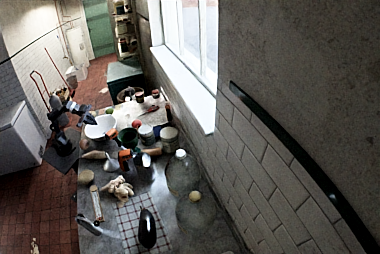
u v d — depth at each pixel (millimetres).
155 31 1485
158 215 810
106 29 5086
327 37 179
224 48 457
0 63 1539
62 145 1299
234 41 403
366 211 154
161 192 911
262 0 266
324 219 238
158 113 1420
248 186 520
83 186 930
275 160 368
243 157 513
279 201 375
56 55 3367
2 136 1579
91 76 4318
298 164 298
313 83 230
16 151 1791
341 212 197
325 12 164
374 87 133
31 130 2037
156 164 1052
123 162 961
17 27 1707
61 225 1494
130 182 960
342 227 195
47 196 1755
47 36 2869
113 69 2329
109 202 861
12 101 1928
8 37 1504
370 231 140
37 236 1330
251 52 357
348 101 177
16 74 1761
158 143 1180
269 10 262
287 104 301
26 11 1911
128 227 758
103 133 1275
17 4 1594
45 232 1391
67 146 1334
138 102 1541
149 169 907
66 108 902
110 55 5488
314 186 262
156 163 1058
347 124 185
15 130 1643
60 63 3597
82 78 4158
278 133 335
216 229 744
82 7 4267
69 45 4250
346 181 195
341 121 195
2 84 1711
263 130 390
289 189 335
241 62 405
